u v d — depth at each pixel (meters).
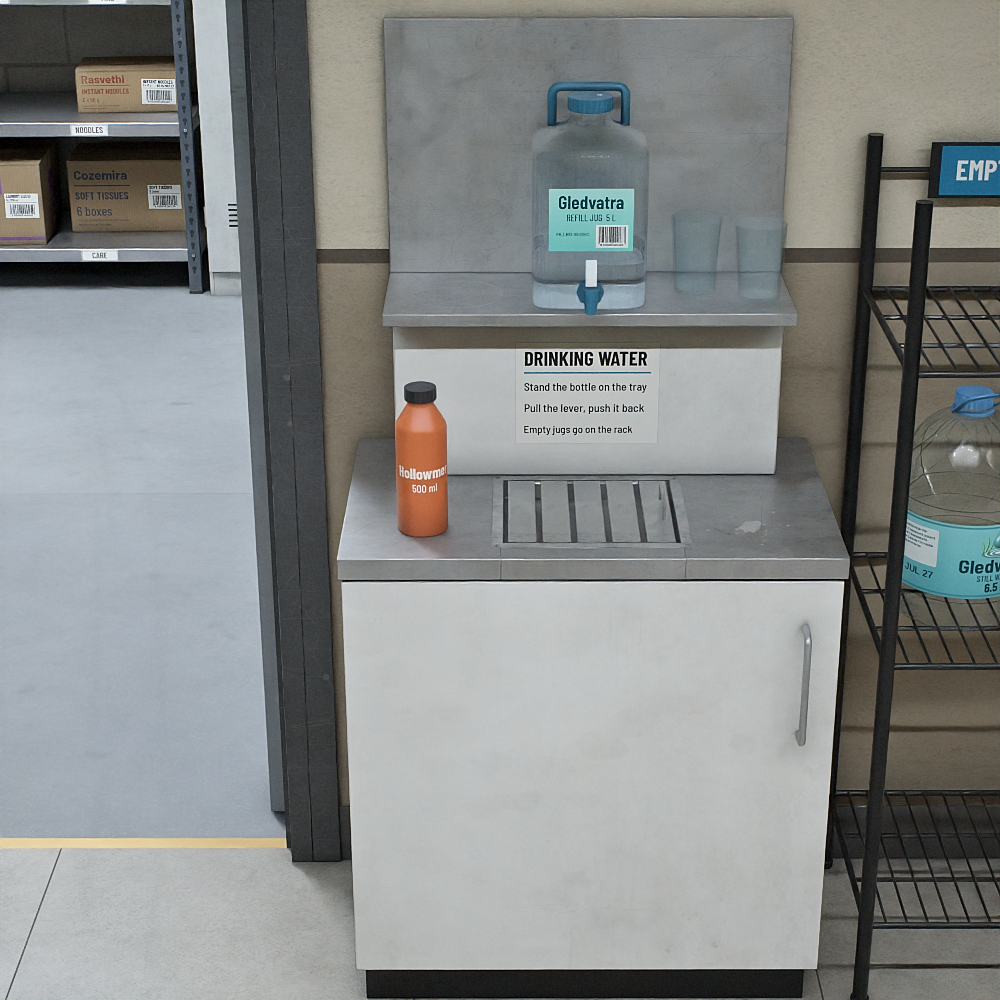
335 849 3.291
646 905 2.836
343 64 2.797
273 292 2.915
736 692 2.701
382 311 2.939
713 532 2.698
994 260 2.908
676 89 2.794
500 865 2.810
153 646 4.001
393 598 2.646
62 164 6.430
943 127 2.831
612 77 2.788
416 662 2.684
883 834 3.126
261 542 3.230
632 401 2.834
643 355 2.807
